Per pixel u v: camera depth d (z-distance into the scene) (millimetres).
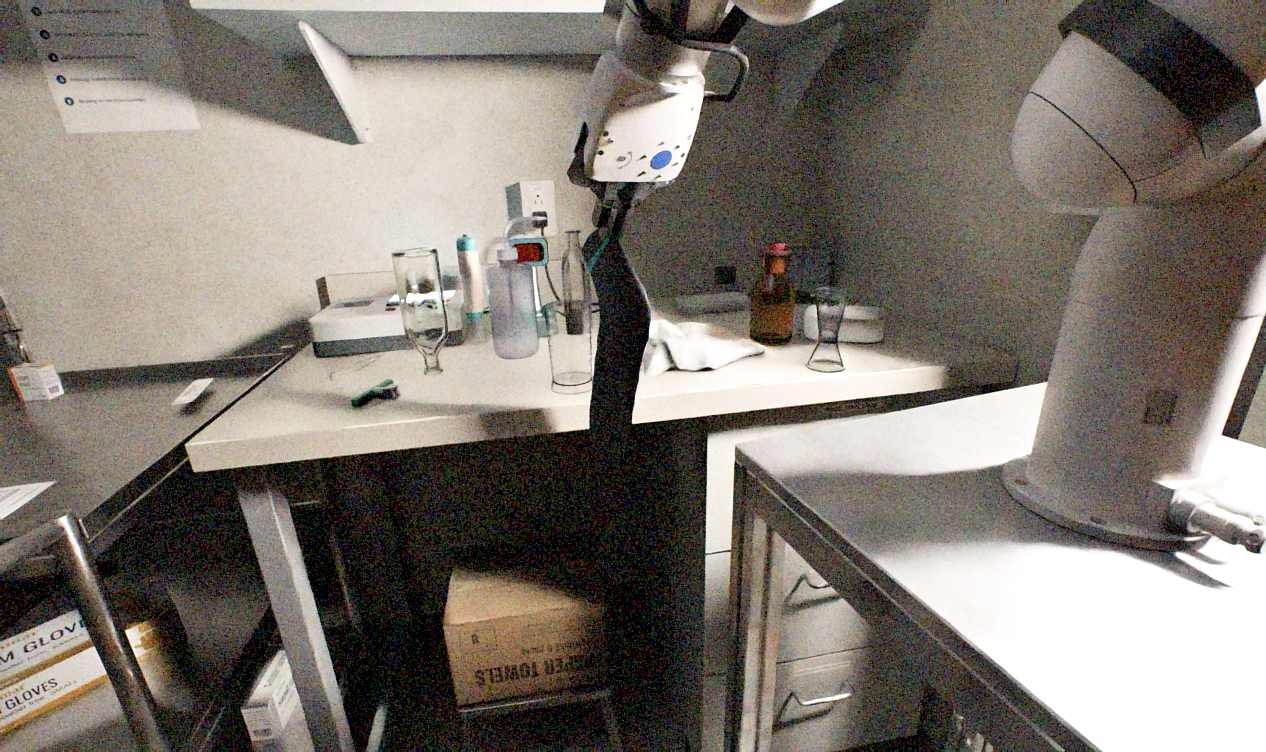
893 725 1088
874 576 374
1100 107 293
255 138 1065
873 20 946
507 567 1144
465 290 939
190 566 1067
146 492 662
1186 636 307
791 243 1321
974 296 887
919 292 1010
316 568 1381
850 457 507
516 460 1380
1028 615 324
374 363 901
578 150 503
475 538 1431
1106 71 288
